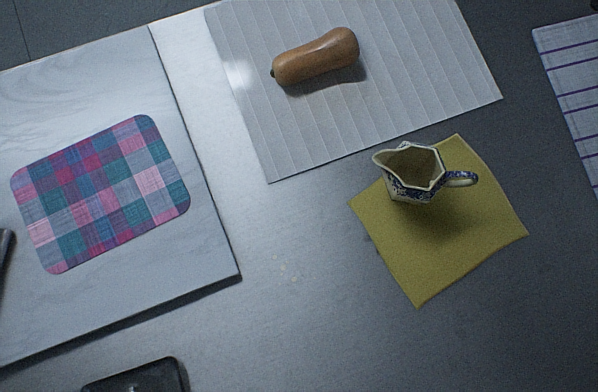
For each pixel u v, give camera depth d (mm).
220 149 746
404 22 791
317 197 732
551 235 723
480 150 750
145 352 683
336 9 795
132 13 1789
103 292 680
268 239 718
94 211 702
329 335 690
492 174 741
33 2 1794
